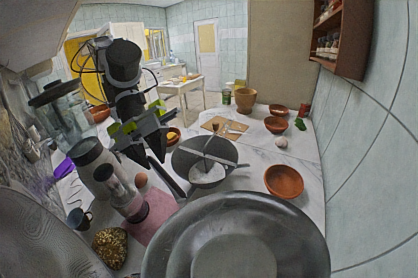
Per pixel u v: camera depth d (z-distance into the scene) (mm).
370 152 173
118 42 178
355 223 149
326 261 76
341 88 349
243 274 120
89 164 284
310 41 571
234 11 2547
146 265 92
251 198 161
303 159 452
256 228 162
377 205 114
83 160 268
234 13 2575
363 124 212
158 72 3155
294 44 625
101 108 961
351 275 86
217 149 471
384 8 83
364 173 177
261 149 519
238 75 3386
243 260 135
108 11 1967
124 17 2345
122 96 235
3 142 113
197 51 3581
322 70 579
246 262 132
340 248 154
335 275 119
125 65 178
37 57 366
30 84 746
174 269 117
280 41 655
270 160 466
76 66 2745
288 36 618
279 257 127
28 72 659
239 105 741
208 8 2746
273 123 663
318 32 492
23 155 204
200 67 3819
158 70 3145
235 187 387
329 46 358
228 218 172
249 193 158
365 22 149
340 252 147
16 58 197
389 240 58
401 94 97
